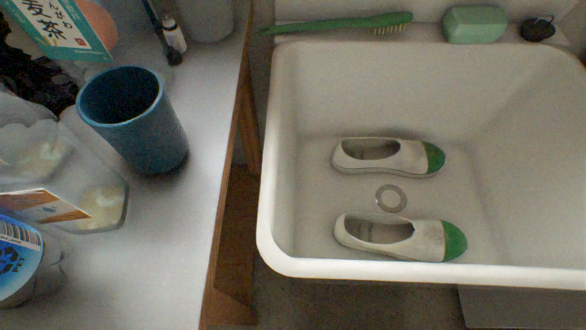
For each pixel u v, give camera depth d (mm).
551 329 651
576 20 545
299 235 602
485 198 632
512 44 508
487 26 480
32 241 250
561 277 325
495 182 614
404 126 677
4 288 233
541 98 529
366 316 988
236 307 576
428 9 514
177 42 429
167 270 295
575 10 529
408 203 632
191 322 272
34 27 283
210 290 306
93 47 295
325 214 623
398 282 372
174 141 313
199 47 455
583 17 540
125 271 295
